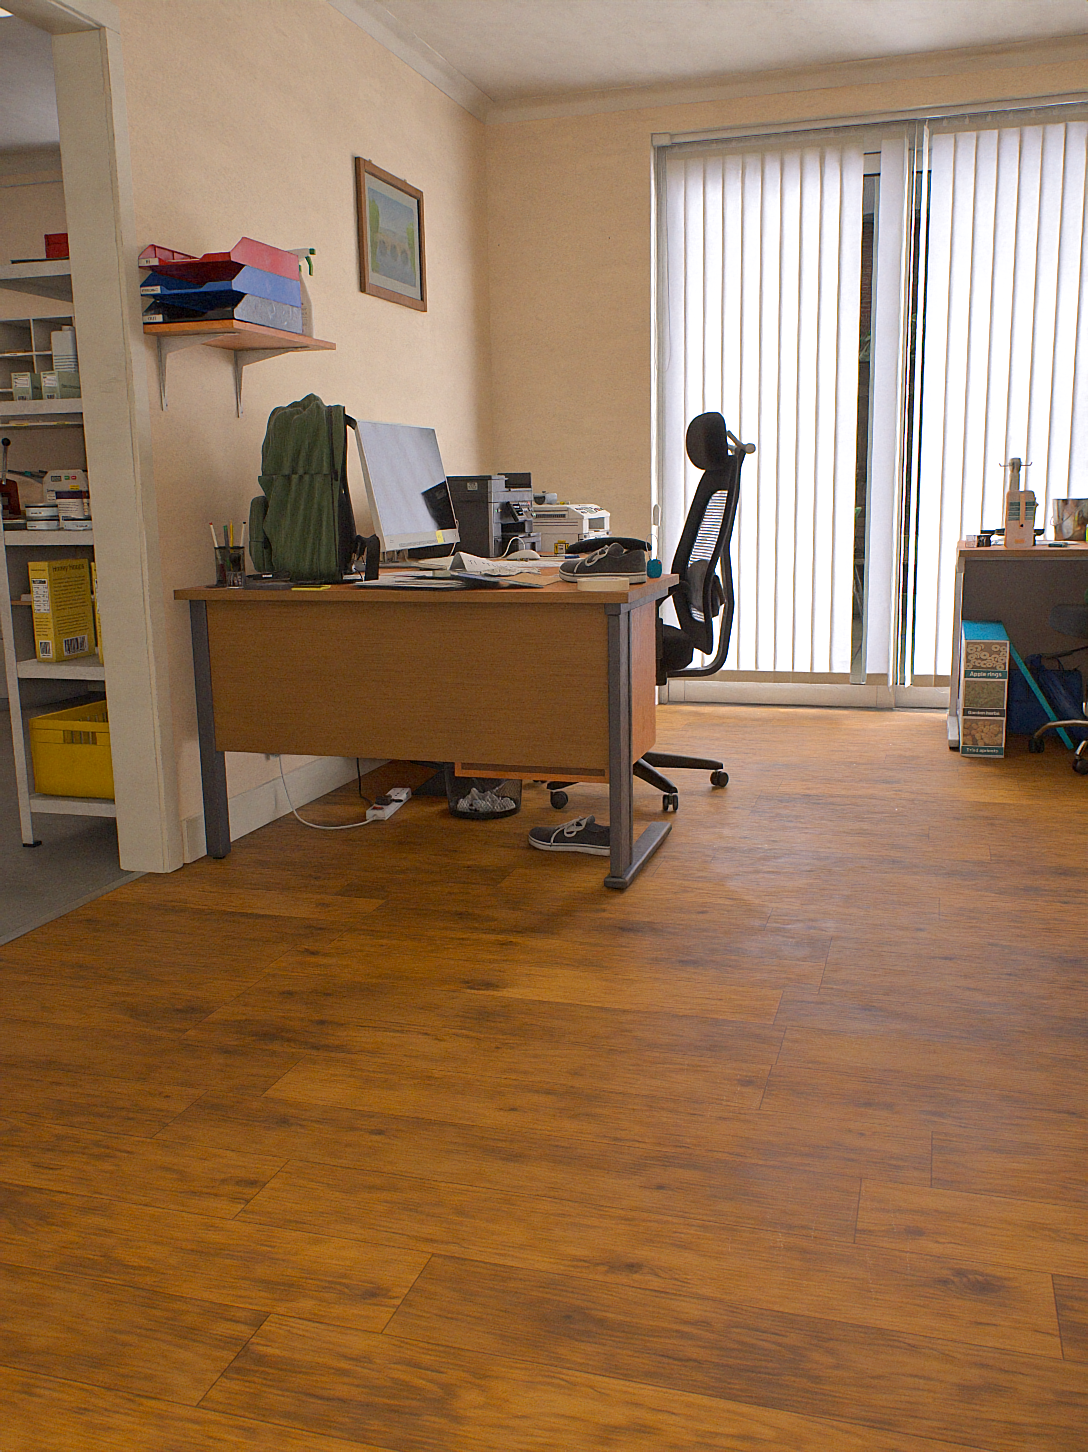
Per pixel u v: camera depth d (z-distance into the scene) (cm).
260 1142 194.6
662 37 461.0
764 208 521.9
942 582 527.7
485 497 440.1
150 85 316.9
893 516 525.7
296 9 385.2
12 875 334.7
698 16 441.2
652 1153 189.1
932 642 533.9
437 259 497.4
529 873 327.5
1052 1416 134.9
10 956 275.7
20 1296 158.5
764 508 543.6
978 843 346.8
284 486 330.2
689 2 428.3
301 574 336.0
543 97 526.9
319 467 330.4
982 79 485.0
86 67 299.6
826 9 437.2
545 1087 210.5
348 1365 144.7
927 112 496.7
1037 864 327.0
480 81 506.4
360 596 313.7
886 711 547.6
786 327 527.9
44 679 608.5
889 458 525.8
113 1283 160.6
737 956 267.2
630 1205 175.6
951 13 443.6
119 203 304.2
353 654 322.6
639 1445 131.8
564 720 309.2
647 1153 189.1
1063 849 339.7
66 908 306.2
